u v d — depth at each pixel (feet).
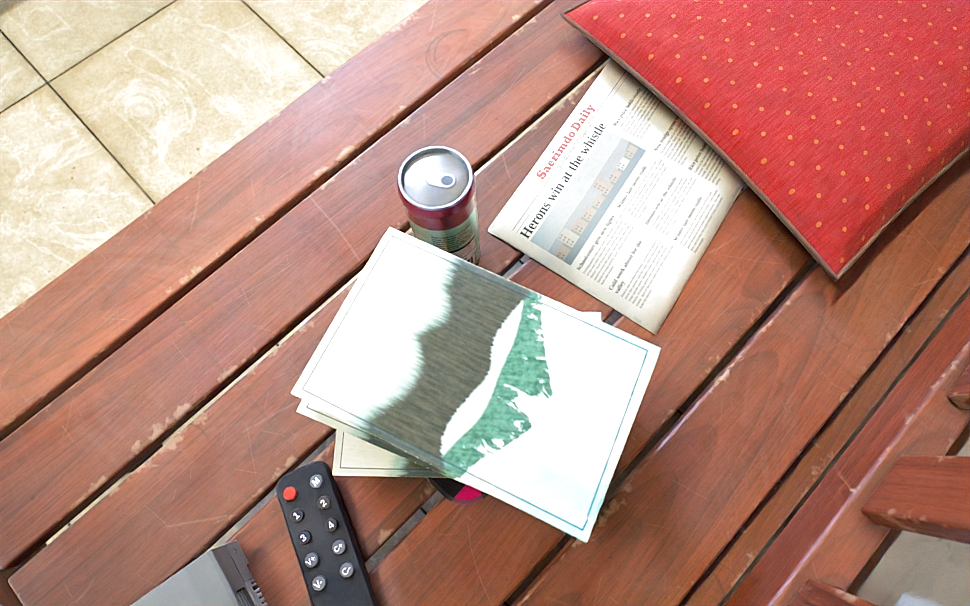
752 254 1.716
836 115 1.628
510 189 1.779
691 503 1.491
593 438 1.080
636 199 1.762
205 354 1.608
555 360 1.129
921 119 1.647
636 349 1.139
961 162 1.822
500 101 1.882
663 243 1.716
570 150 1.816
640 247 1.712
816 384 1.592
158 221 1.737
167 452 1.523
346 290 1.671
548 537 1.463
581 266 1.691
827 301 1.670
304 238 1.722
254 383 1.583
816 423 1.558
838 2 1.774
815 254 1.601
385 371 1.120
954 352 1.349
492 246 1.718
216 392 1.602
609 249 1.709
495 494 1.048
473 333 1.146
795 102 1.641
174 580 1.291
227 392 1.576
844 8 1.768
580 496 1.044
